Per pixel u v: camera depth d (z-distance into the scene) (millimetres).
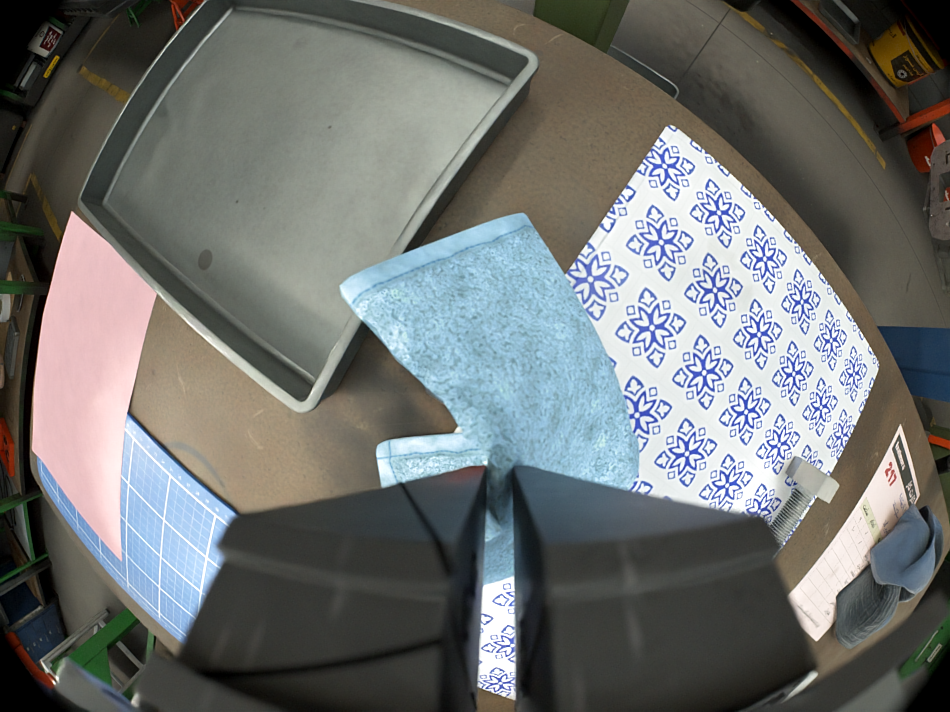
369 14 168
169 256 200
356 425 209
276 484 214
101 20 879
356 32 186
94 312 208
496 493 105
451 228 200
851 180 921
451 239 161
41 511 1150
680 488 206
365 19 175
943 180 221
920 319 948
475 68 187
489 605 214
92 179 171
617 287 198
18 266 802
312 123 192
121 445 212
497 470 105
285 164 195
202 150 194
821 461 203
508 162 196
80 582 1177
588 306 199
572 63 190
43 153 968
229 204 197
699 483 205
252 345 195
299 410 173
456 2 187
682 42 908
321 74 189
